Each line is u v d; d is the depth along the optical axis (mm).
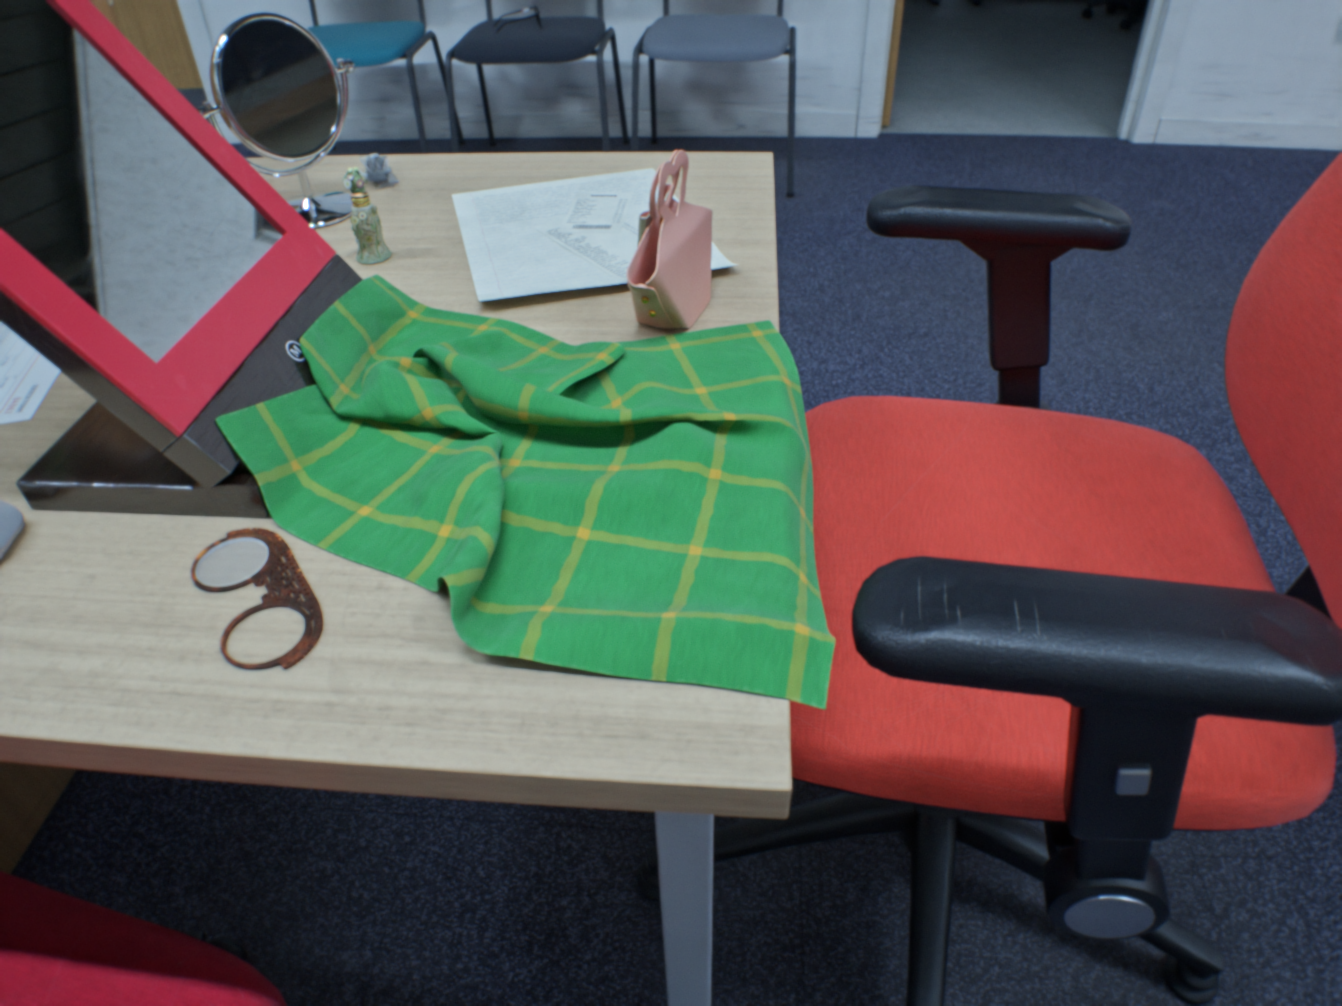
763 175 932
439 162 994
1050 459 858
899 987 989
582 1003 986
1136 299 2234
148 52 3296
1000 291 902
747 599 457
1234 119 3087
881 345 2082
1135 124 3133
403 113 3330
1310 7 2833
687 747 392
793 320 2185
